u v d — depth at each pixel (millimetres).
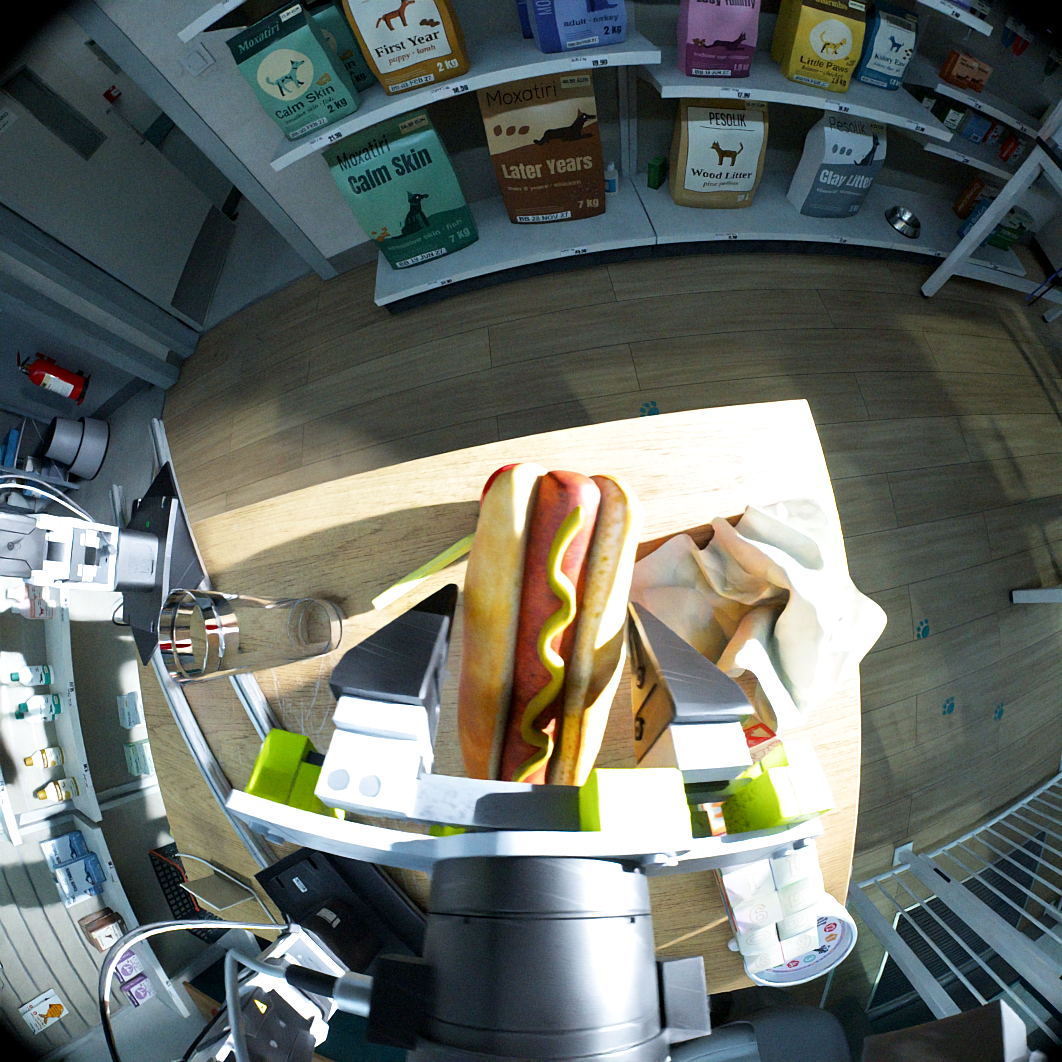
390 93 567
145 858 940
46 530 231
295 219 1103
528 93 692
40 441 1617
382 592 353
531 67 526
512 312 1272
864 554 994
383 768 85
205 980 827
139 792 1045
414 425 1276
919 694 901
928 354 1003
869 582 981
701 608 289
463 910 61
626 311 1205
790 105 734
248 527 401
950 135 436
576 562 129
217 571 404
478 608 138
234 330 1551
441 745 335
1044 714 747
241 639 386
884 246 962
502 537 127
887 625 954
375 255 1406
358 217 950
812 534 293
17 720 620
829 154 720
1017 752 760
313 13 344
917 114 453
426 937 63
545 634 132
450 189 934
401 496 369
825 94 504
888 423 1016
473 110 829
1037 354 880
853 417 1041
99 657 1061
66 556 255
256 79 402
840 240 989
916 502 974
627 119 880
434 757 335
